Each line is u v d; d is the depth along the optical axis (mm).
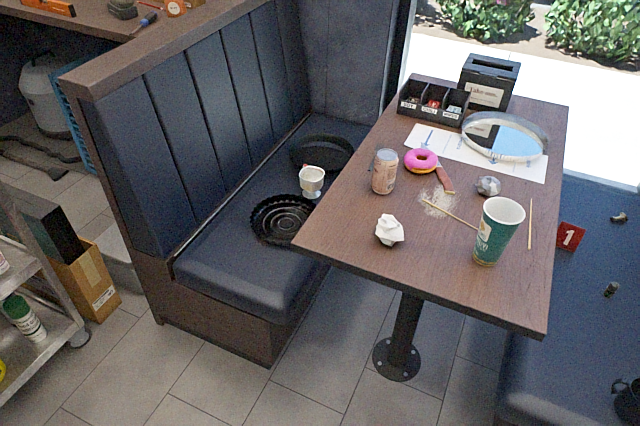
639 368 1242
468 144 1482
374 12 1825
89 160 2475
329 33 1963
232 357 1736
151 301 1717
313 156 1886
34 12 1854
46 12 1857
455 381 1688
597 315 1368
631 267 1514
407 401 1627
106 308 1827
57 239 1523
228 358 1732
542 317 997
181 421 1554
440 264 1103
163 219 1424
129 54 1212
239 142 1717
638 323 1350
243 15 1597
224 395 1625
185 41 1340
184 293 1555
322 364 1724
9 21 2715
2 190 1223
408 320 1508
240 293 1407
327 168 1791
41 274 1746
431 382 1682
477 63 1693
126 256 1826
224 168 1664
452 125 1564
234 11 1515
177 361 1717
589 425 1126
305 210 1677
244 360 1728
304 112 2163
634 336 1317
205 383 1656
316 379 1679
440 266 1099
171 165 1410
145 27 1768
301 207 1688
